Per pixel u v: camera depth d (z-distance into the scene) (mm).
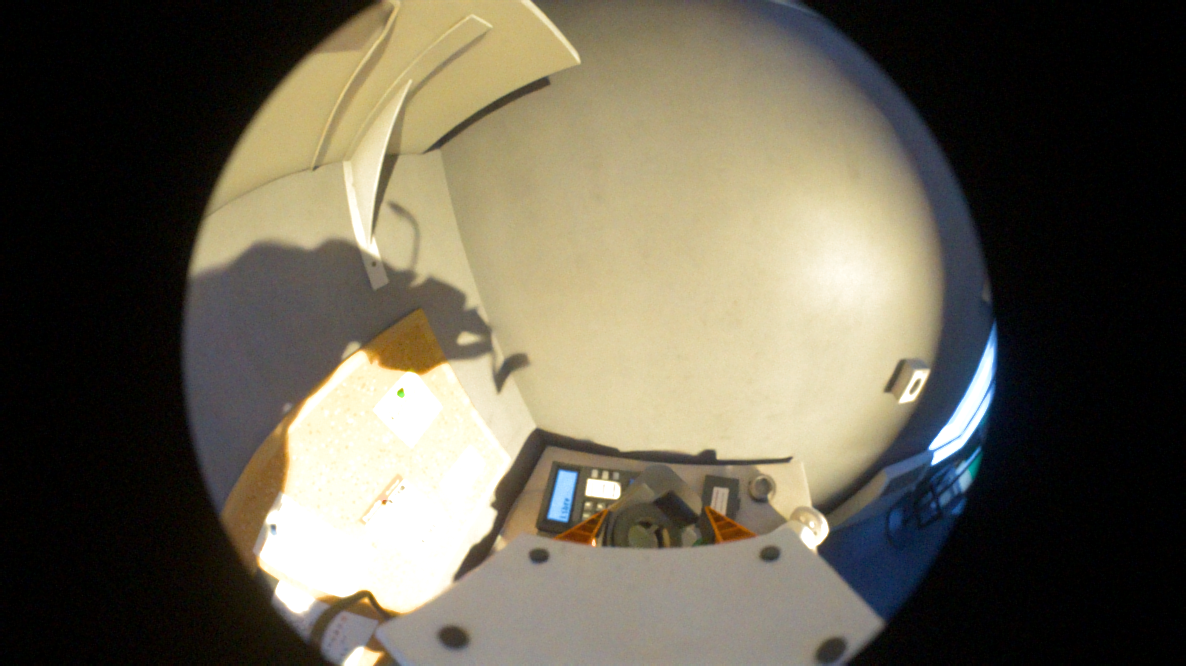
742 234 200
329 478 110
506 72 101
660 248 243
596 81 141
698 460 435
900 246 84
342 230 134
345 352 160
